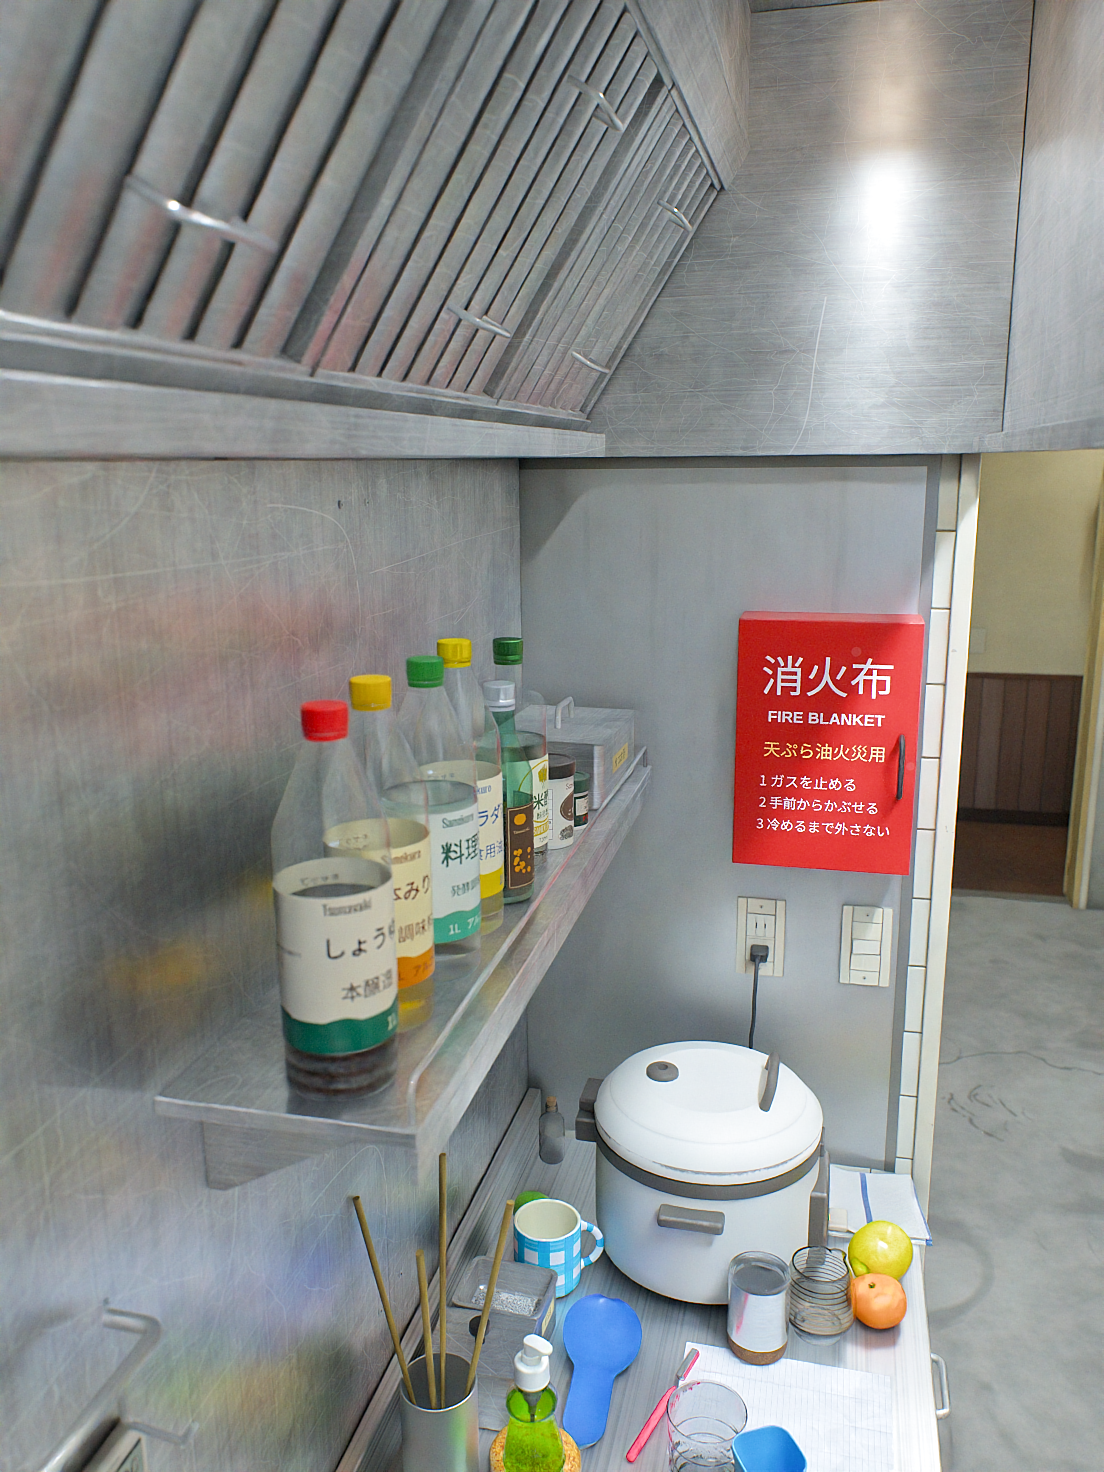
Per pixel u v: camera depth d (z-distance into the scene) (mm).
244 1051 863
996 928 4679
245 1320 950
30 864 668
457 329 966
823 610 1593
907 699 1507
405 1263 1320
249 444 641
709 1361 1383
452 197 796
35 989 678
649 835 1725
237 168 564
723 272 1497
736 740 1573
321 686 1036
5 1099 657
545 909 1132
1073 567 5674
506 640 1194
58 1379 715
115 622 737
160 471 777
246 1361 955
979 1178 3056
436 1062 845
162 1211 821
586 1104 1555
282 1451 1029
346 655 1085
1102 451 5532
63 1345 718
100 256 521
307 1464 1082
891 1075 1714
